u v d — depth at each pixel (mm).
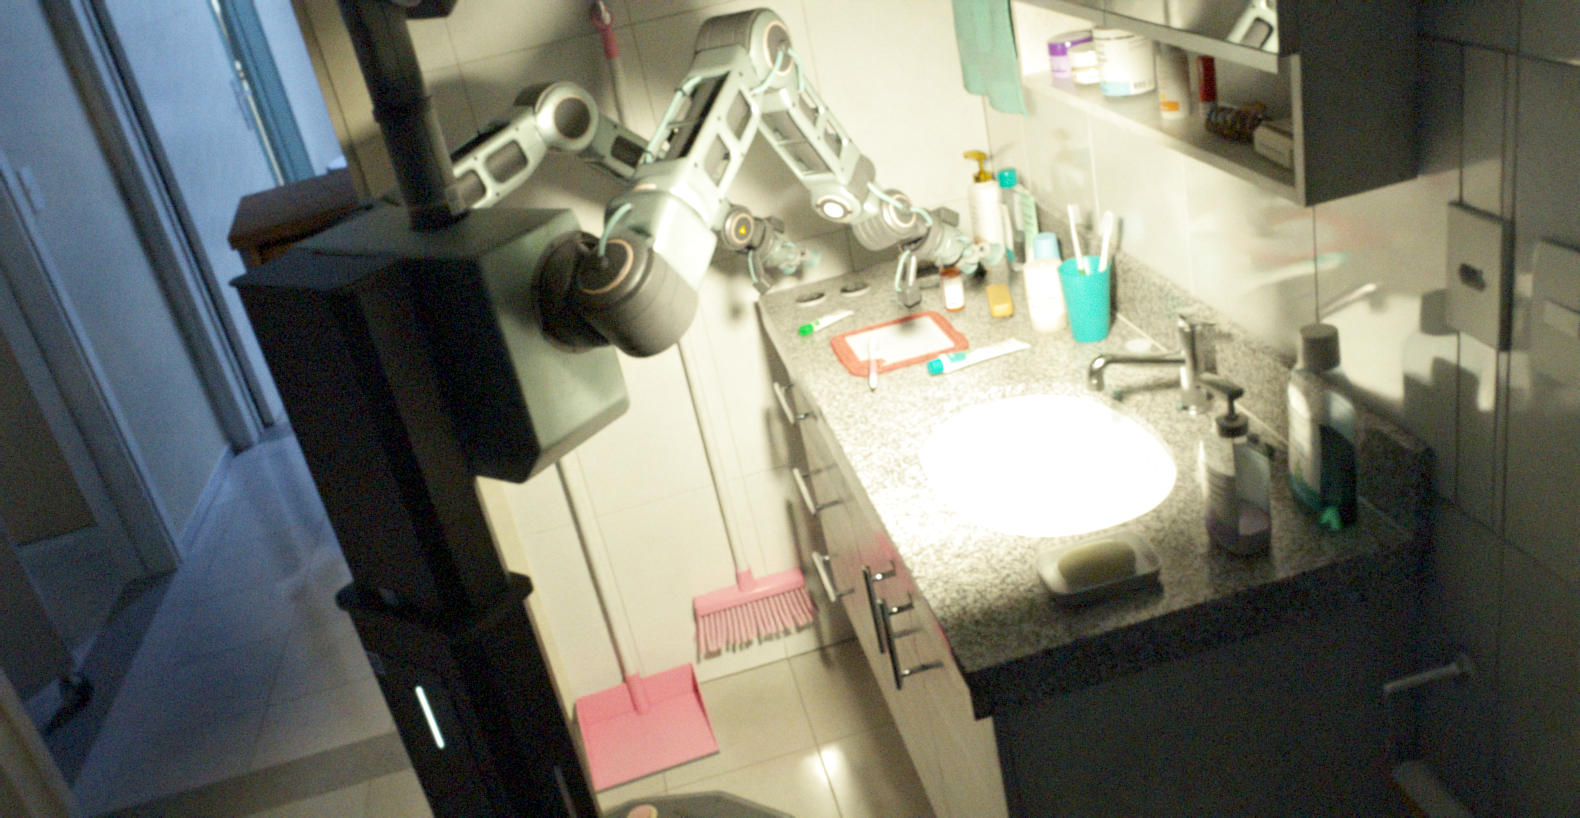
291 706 2942
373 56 1302
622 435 2472
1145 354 1575
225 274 4477
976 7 1970
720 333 2436
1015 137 2247
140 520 3631
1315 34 1081
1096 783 1347
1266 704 1357
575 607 2591
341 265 1275
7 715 2509
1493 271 1081
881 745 2438
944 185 2419
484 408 1353
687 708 2649
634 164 1808
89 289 3601
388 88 1316
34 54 3638
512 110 1712
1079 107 1604
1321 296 1381
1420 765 1280
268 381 4649
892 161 2380
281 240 3320
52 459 3780
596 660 2648
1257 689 1346
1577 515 1069
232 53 6598
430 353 1298
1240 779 1390
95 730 3008
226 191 4704
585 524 2470
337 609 3309
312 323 1247
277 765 2746
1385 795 1448
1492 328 1103
